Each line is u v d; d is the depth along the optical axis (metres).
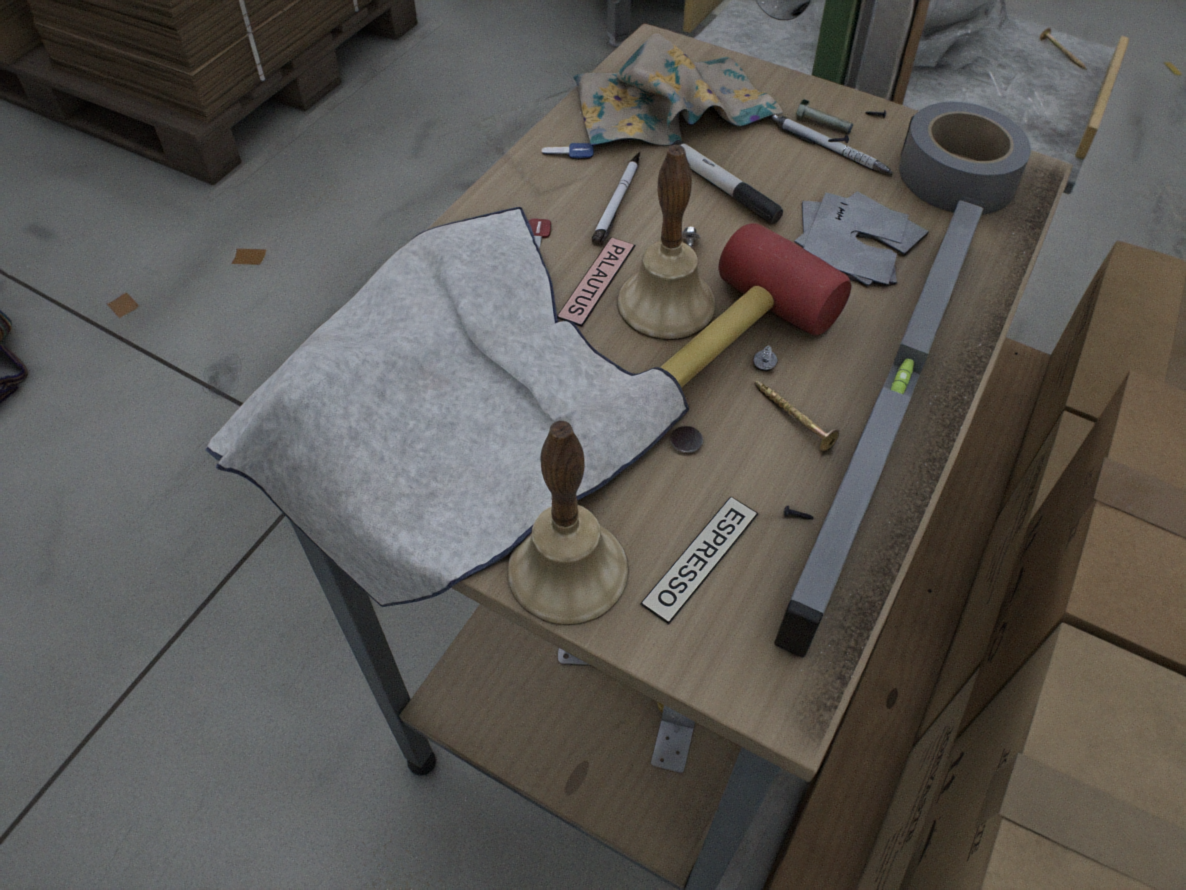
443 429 0.729
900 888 0.867
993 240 0.871
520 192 0.910
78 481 1.678
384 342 0.737
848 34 1.001
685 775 1.131
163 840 1.307
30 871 1.273
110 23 2.013
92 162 2.240
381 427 0.709
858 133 0.968
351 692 1.445
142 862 1.287
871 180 0.922
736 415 0.748
